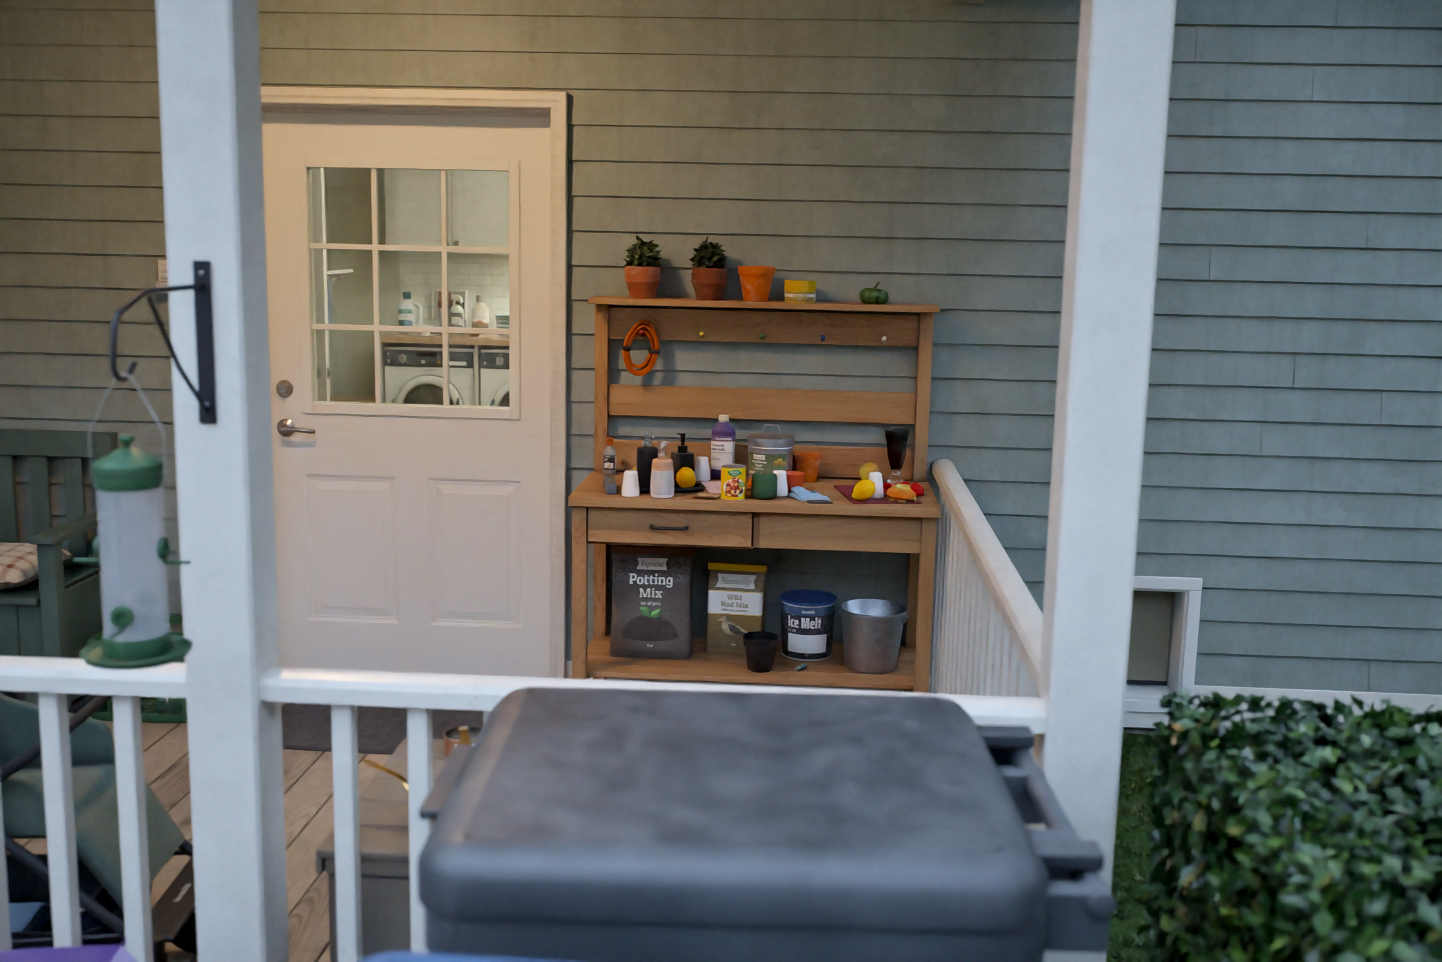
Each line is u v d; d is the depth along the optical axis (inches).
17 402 198.35
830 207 187.17
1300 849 67.29
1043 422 190.19
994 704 93.07
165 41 87.63
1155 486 190.79
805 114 185.19
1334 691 193.51
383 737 185.29
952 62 183.16
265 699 95.53
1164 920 85.63
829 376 190.98
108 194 192.75
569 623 198.71
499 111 190.63
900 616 181.59
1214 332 186.72
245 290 90.77
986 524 149.90
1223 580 192.06
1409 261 183.74
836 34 183.35
